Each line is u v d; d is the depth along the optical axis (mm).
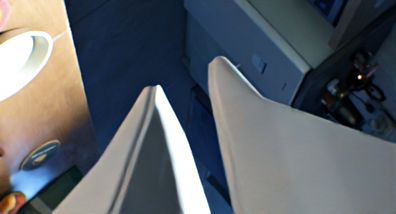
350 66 3583
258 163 79
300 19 3311
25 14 1000
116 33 3756
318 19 3315
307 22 3307
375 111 4139
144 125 110
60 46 1151
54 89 1264
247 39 3532
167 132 118
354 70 3712
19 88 1110
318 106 3881
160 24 4064
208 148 5979
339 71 3472
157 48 4322
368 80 3695
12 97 1174
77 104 1391
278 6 3330
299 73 3292
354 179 67
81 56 3682
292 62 3281
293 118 86
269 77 3605
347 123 3889
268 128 87
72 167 1669
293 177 72
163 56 4498
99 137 4873
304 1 3345
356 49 3325
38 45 1077
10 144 1318
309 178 71
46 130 1386
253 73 3744
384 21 3304
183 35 4449
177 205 107
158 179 104
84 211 88
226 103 101
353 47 3251
